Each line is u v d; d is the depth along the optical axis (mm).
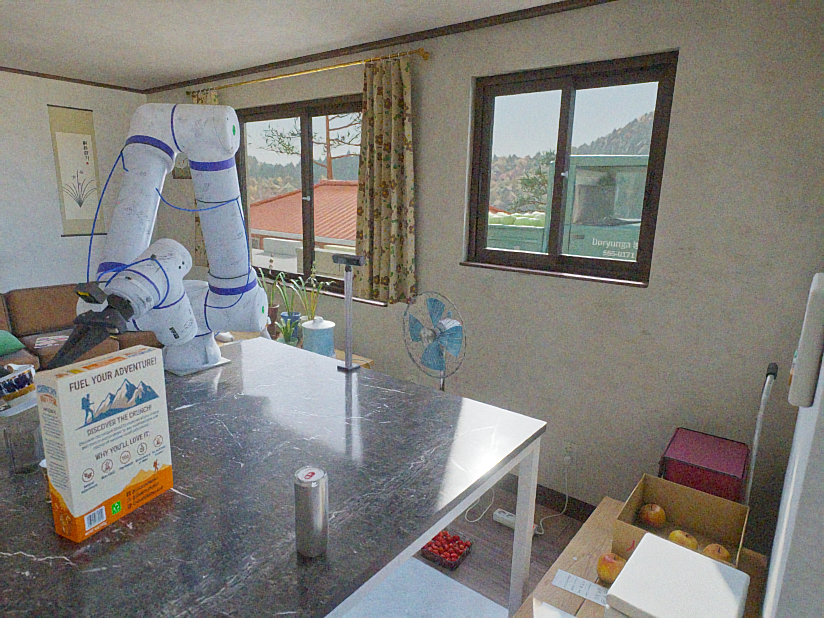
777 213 1802
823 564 582
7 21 2547
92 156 4087
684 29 1887
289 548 915
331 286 3393
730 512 1600
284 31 2575
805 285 1786
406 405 1541
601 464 2350
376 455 1244
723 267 1928
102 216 4210
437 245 2723
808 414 819
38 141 3804
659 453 2182
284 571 860
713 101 1866
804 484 581
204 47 2910
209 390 1618
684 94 1918
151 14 2378
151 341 3878
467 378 2739
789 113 1740
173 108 1443
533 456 1437
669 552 1314
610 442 2307
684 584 1207
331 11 2271
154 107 1443
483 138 2526
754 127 1804
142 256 1165
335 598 815
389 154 2703
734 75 1816
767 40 1745
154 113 1433
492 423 1434
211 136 1446
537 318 2431
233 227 1613
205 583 830
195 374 1754
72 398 875
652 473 2213
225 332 3372
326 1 2153
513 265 2521
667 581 1215
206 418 1422
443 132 2590
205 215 1576
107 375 928
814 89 1691
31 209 3835
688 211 1971
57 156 3905
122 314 1084
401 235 2791
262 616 769
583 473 2412
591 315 2268
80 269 4150
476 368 2693
